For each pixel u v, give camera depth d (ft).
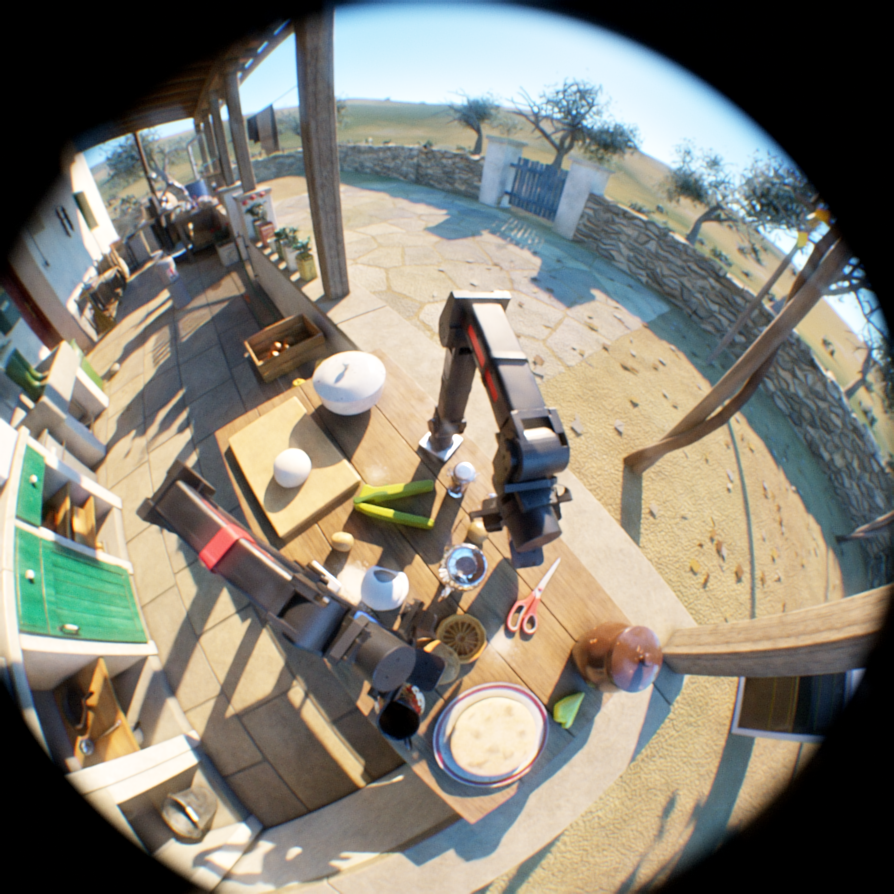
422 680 1.016
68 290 5.104
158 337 7.039
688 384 7.715
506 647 1.859
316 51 1.057
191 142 6.925
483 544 2.217
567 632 1.928
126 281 9.490
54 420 3.196
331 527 2.189
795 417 7.757
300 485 2.251
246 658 3.575
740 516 5.436
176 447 5.183
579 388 6.811
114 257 8.053
